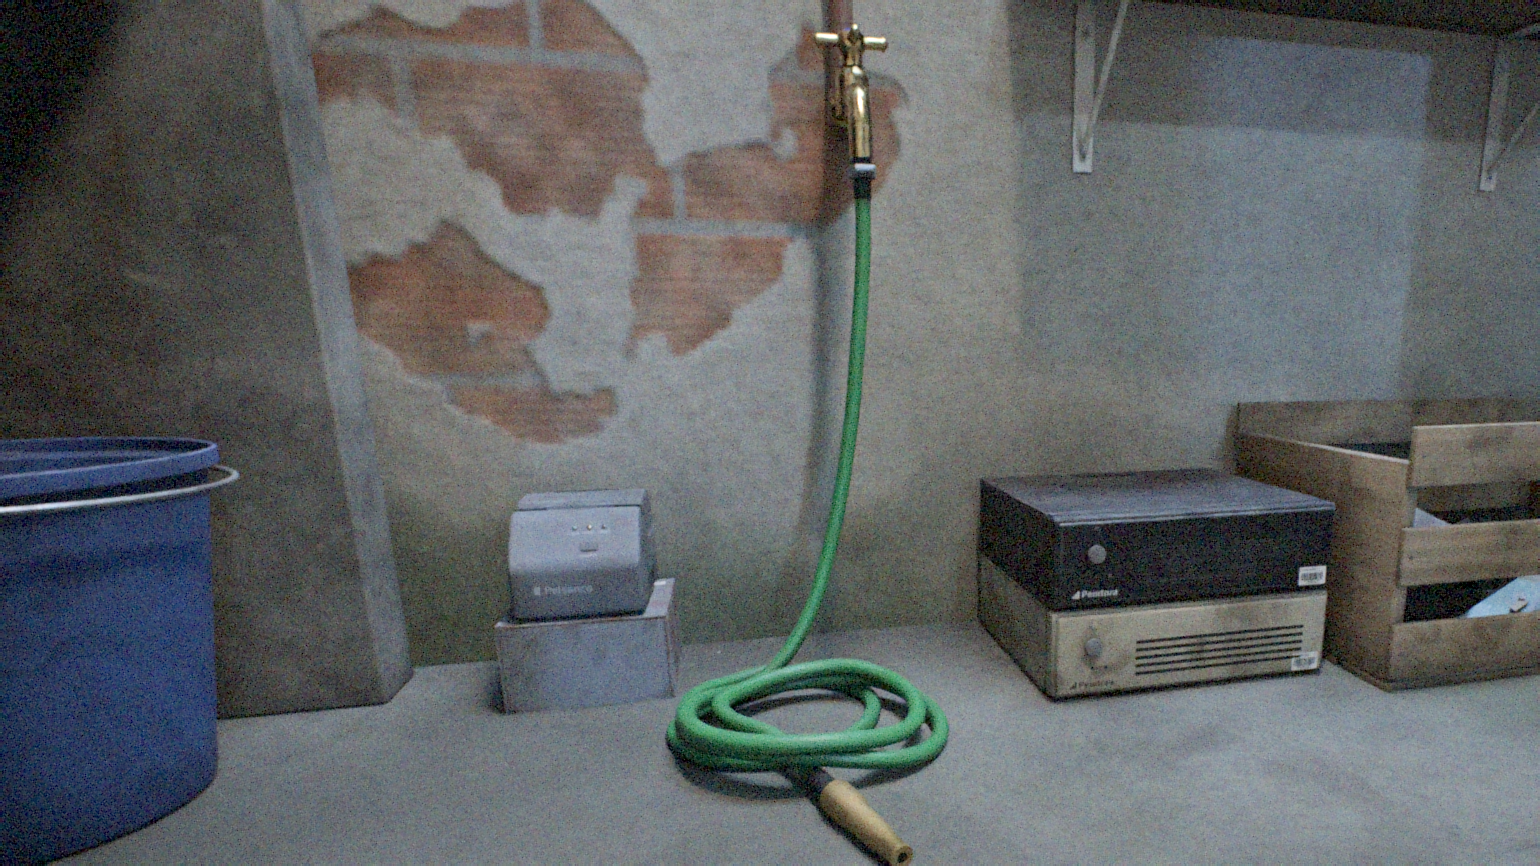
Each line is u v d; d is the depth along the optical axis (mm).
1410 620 1049
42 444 729
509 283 902
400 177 858
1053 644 850
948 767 735
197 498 661
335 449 801
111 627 599
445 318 895
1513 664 917
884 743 707
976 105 981
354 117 838
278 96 734
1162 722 820
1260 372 1145
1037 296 1047
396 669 889
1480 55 1125
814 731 803
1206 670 897
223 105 726
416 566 939
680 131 911
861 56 856
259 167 741
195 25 710
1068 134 1014
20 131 697
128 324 742
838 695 885
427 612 952
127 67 705
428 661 963
